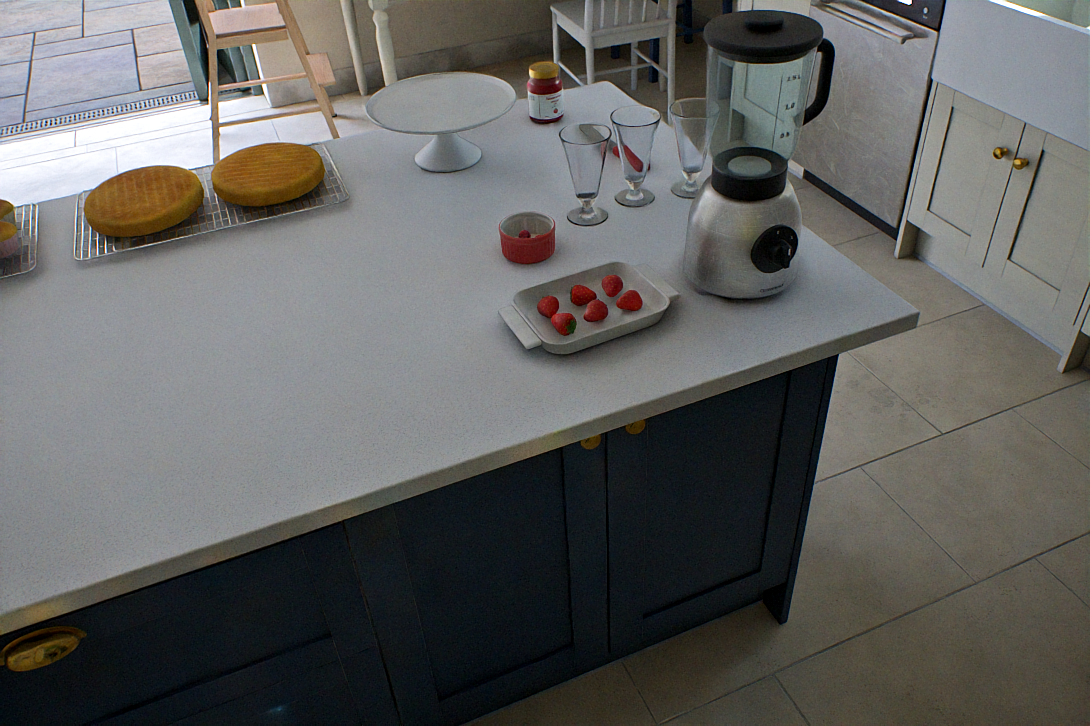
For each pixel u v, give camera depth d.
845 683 1.789
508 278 1.362
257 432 1.114
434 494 1.276
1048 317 2.564
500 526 1.373
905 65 2.700
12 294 1.399
